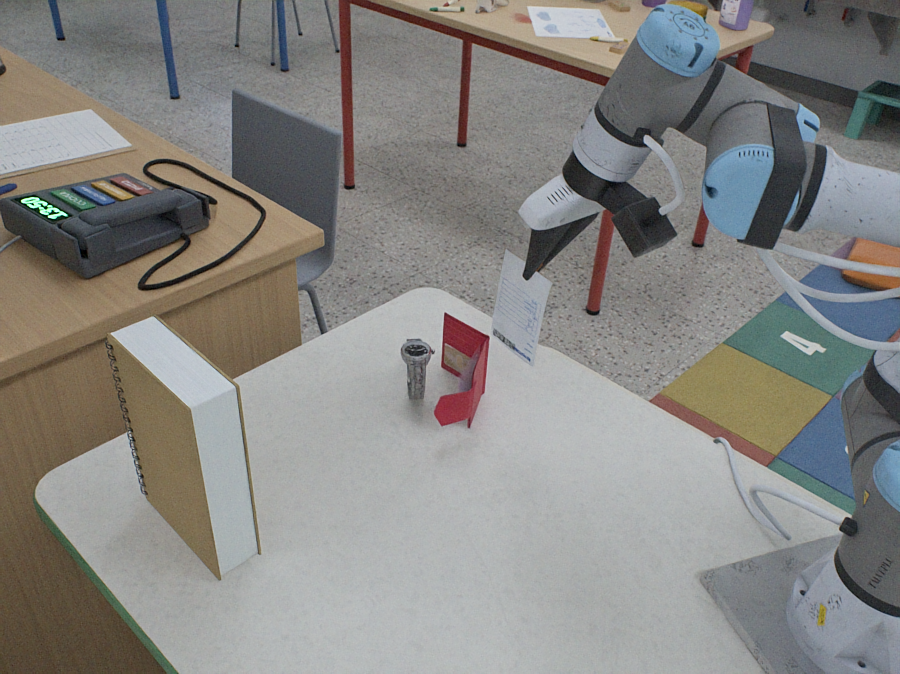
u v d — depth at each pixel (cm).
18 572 111.1
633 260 266.7
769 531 88.8
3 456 101.7
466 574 82.5
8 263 110.5
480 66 418.4
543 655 75.5
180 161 136.9
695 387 213.4
